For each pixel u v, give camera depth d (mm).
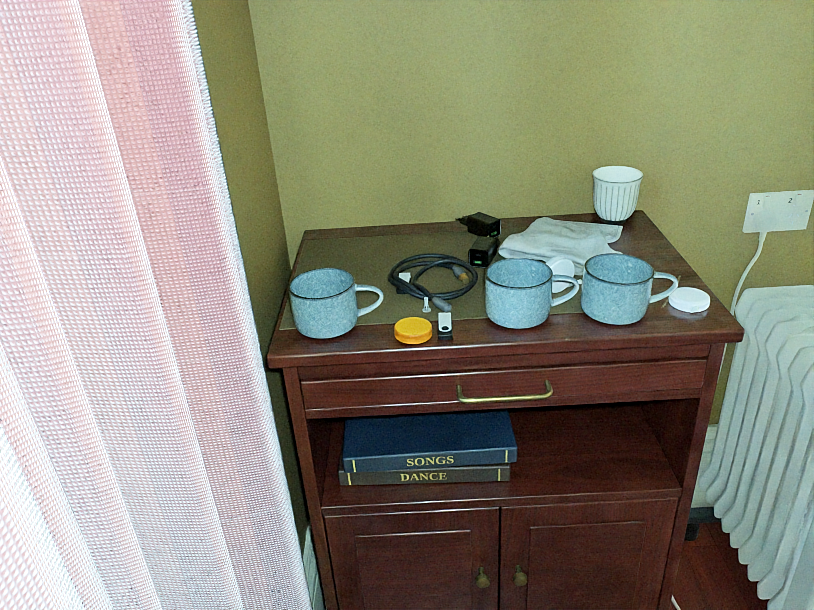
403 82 1126
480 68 1116
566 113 1155
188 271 249
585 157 1194
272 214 1154
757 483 1287
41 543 125
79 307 199
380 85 1128
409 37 1091
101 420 221
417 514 1035
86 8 204
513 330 887
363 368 897
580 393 918
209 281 253
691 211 1248
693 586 1420
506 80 1126
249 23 1063
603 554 1079
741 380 1314
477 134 1171
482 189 1221
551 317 910
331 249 1139
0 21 160
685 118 1162
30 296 155
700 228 1265
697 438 966
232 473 299
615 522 1046
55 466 179
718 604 1380
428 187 1218
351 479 1053
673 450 1041
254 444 293
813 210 1250
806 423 1111
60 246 189
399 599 1128
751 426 1320
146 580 204
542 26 1085
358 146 1179
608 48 1103
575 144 1182
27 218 186
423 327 880
